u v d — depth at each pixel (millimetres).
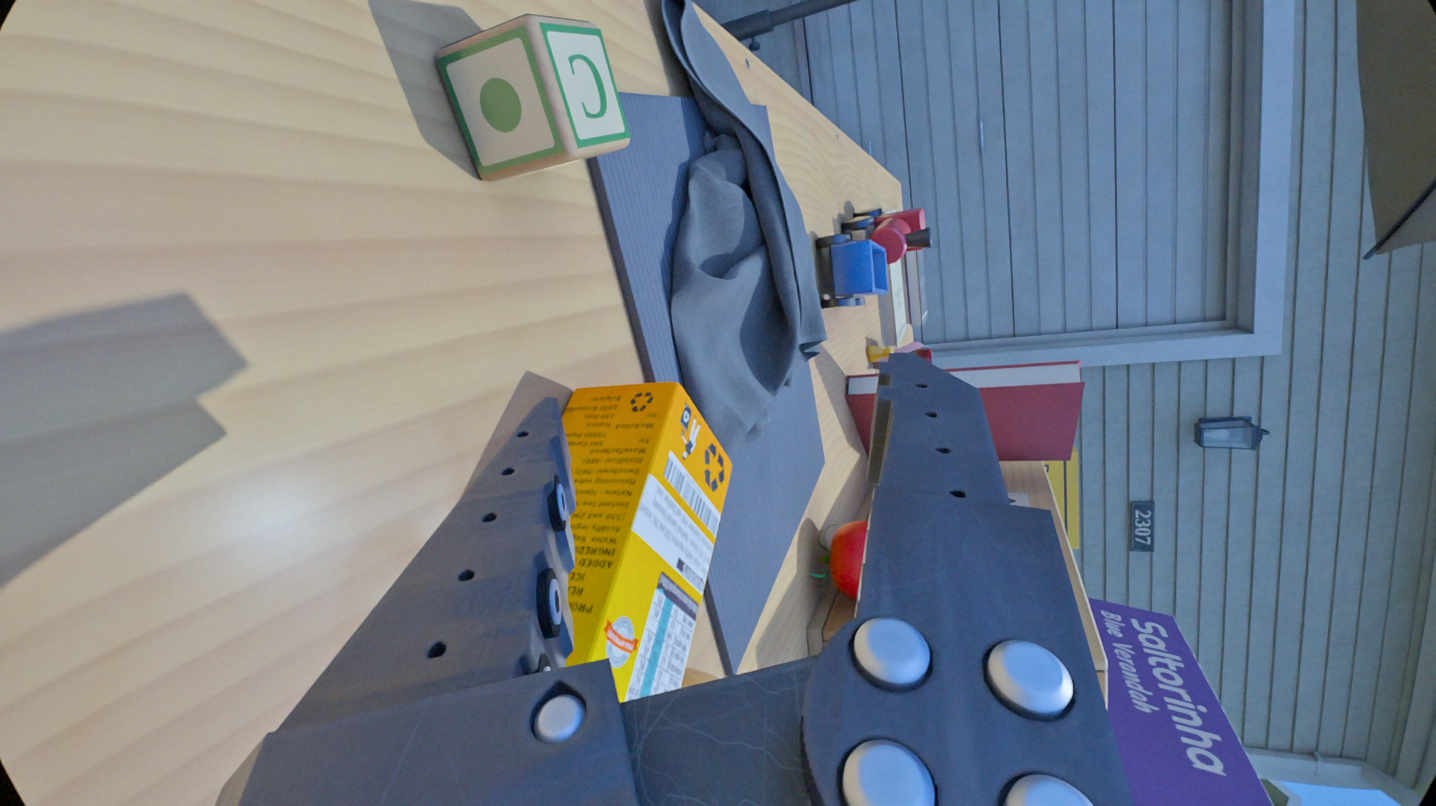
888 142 3493
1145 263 3153
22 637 81
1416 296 2602
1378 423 2753
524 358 179
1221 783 447
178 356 101
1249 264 2836
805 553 440
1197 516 3143
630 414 180
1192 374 2998
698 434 192
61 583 86
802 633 424
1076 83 3078
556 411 101
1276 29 2549
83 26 90
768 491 359
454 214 157
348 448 127
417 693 54
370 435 132
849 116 3541
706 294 262
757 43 1730
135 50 97
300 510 117
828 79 3536
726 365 296
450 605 63
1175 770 457
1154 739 486
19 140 84
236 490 107
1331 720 3114
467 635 59
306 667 117
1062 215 3245
